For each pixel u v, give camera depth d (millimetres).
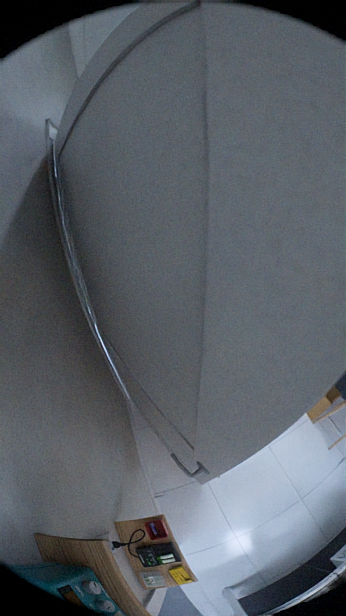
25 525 71
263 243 93
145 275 245
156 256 203
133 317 368
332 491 773
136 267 258
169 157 123
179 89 76
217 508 889
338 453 1049
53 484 213
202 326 189
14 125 179
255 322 121
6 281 289
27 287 387
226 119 68
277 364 119
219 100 61
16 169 275
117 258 308
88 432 526
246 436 194
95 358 974
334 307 75
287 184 67
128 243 248
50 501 169
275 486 972
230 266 118
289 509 772
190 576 151
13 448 170
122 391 1474
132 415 1542
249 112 57
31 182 383
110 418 869
